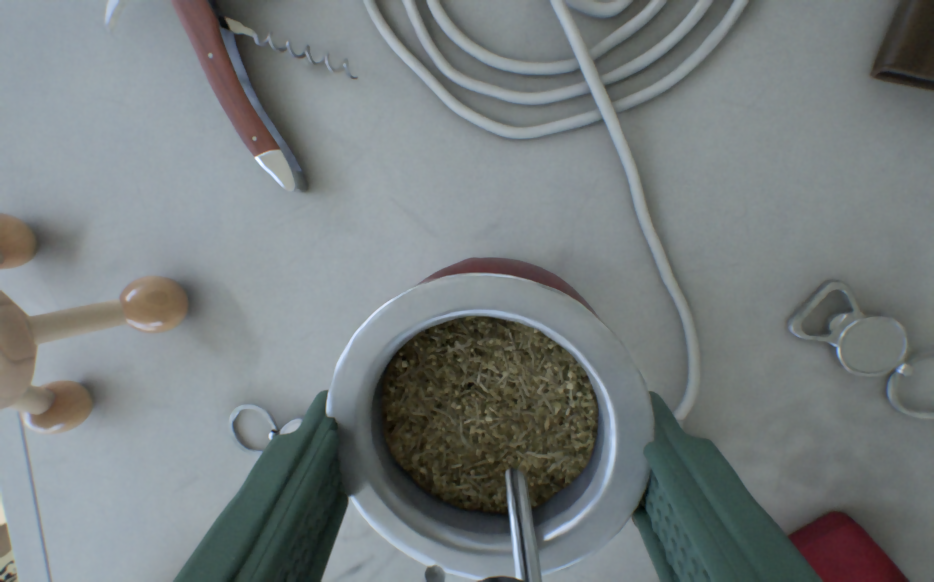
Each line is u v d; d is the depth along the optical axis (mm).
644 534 108
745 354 206
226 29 201
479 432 127
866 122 181
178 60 218
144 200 236
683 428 218
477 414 127
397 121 208
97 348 260
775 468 215
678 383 214
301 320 236
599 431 121
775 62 181
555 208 206
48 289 256
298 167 217
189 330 248
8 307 186
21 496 292
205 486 268
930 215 184
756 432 213
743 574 74
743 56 183
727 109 187
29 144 239
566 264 210
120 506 281
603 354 105
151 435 267
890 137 181
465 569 123
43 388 243
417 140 209
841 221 190
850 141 183
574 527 115
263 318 240
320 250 227
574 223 206
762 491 218
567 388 121
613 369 105
